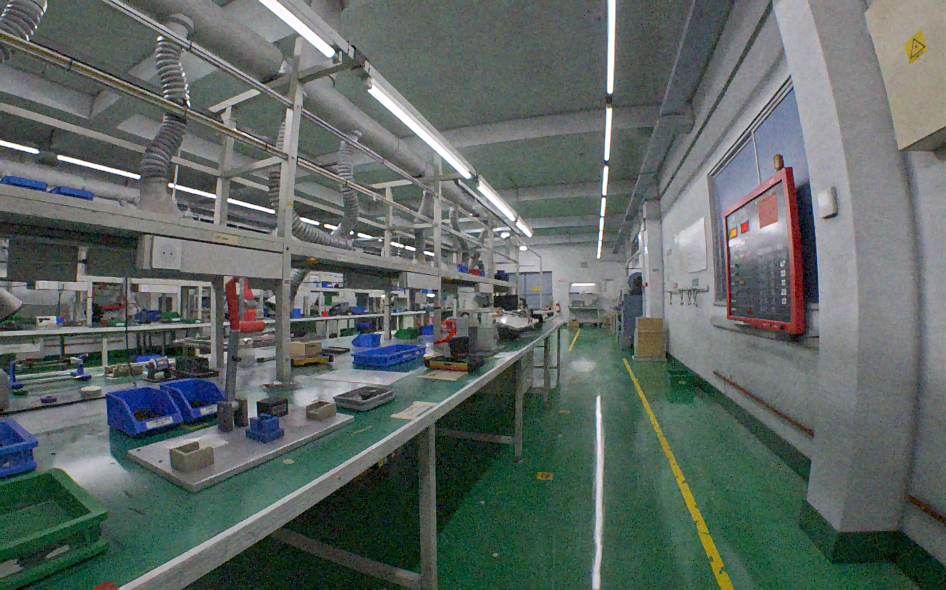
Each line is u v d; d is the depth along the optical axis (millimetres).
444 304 12225
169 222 869
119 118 3379
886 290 1036
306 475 549
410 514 1716
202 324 3907
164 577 290
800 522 1295
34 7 603
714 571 1143
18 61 2437
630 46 3047
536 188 7519
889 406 1008
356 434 750
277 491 489
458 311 2635
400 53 3274
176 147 1044
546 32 2953
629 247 12624
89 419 672
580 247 15088
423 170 2655
